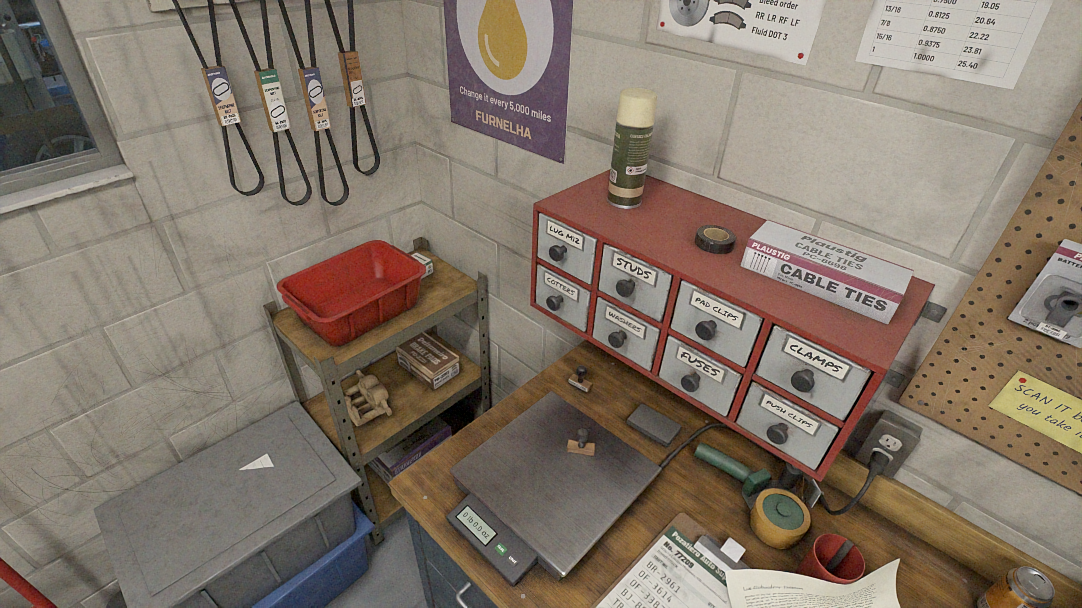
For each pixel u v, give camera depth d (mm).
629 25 995
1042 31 613
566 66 1130
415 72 1505
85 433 1297
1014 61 642
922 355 876
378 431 1684
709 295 801
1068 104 624
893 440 935
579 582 917
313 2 1258
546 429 1122
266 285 1498
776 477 1100
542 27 1129
